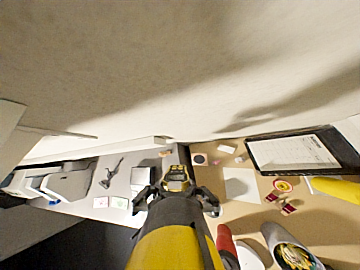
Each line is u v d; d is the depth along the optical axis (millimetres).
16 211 1160
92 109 158
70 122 197
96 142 392
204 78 115
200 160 474
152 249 62
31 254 1764
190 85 124
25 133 195
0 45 69
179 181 217
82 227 1666
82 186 665
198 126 298
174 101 156
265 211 440
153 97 141
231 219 473
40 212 1304
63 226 1446
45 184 532
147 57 86
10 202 897
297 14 66
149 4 57
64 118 179
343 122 379
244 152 546
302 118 310
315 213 388
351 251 334
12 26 61
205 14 63
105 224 1521
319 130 438
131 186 522
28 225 1204
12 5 53
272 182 463
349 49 95
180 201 110
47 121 185
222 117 242
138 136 355
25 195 704
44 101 130
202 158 474
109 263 1304
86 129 242
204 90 136
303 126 433
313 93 168
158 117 210
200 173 594
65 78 99
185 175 248
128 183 581
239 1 58
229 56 91
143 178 501
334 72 123
